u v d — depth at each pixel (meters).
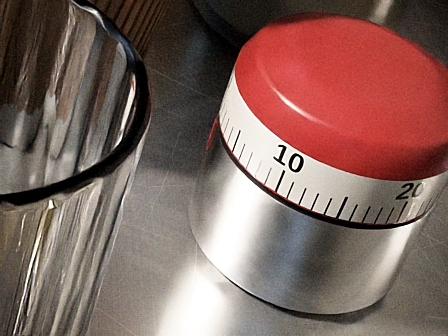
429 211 0.282
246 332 0.281
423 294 0.310
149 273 0.288
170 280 0.288
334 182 0.260
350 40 0.281
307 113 0.258
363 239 0.272
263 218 0.274
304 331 0.287
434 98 0.271
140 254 0.292
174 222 0.305
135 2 0.287
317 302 0.285
